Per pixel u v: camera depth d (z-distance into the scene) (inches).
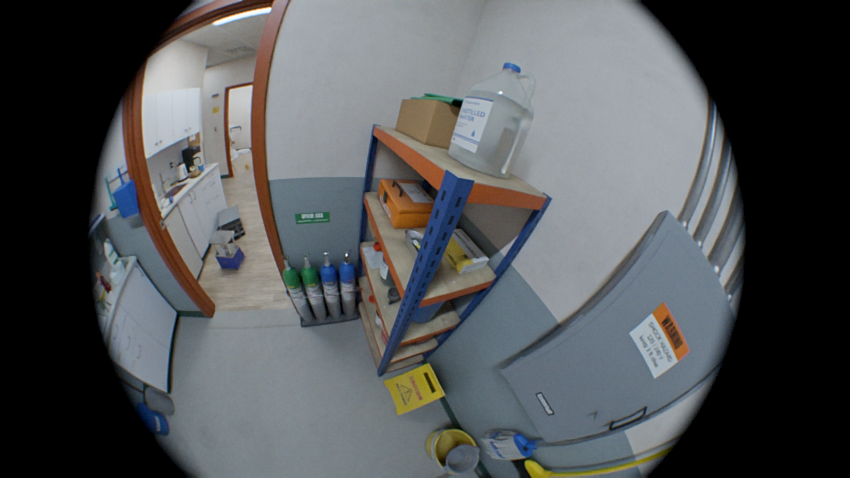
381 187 33.48
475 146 13.89
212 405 15.82
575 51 8.42
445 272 24.34
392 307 33.40
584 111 11.52
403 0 12.90
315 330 51.88
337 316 55.45
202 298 32.76
